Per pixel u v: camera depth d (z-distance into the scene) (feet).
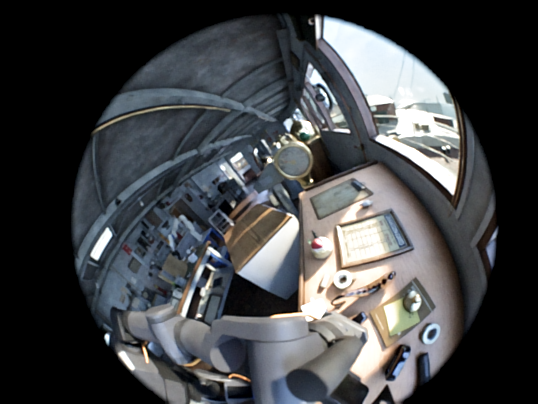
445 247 0.540
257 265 3.050
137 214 5.311
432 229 0.753
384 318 0.633
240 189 22.089
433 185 0.650
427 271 0.603
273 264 3.323
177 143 4.206
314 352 0.254
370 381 0.256
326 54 0.756
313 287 1.252
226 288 4.775
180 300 2.781
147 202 6.064
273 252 3.205
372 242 1.191
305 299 1.197
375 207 1.472
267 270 3.271
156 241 7.979
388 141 1.500
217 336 0.295
